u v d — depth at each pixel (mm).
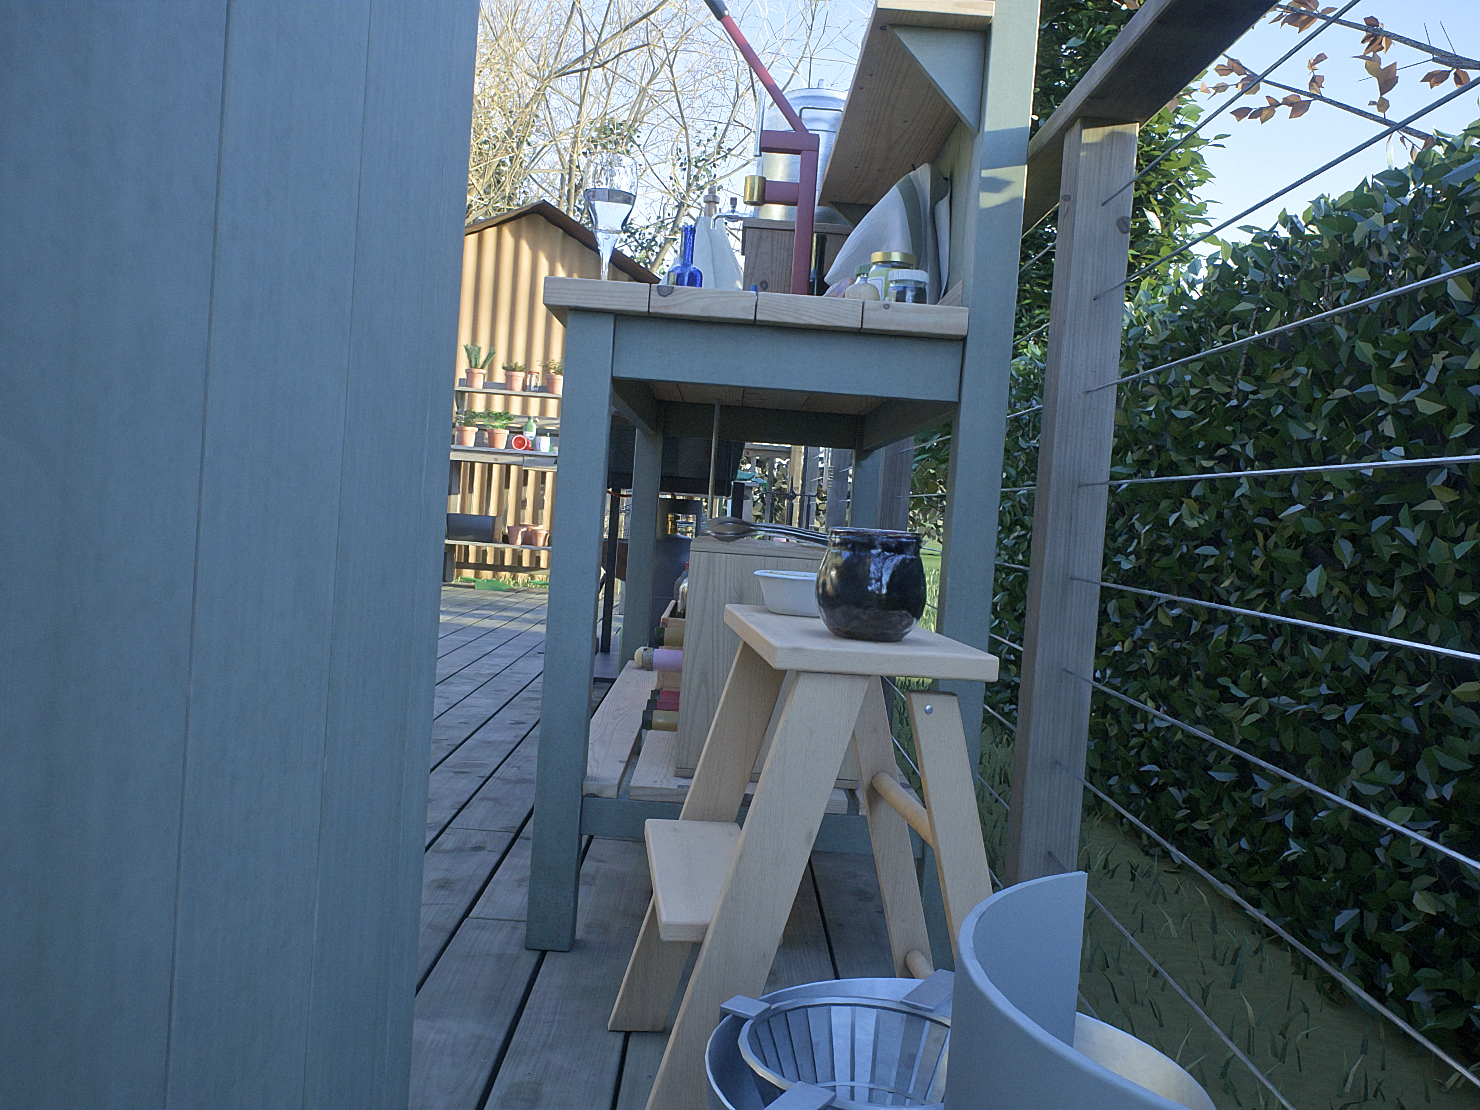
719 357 1616
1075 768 1488
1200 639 2640
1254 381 2303
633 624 2915
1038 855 1491
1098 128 1460
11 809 207
